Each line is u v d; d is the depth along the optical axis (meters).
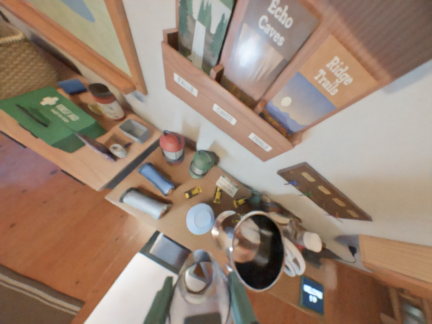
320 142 0.258
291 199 0.529
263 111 0.247
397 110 0.162
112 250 0.942
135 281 0.355
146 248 0.450
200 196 0.528
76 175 0.438
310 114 0.206
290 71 0.181
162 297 0.116
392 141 0.191
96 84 0.438
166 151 0.415
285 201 0.576
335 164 0.281
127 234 1.016
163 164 0.517
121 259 0.944
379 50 0.127
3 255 0.729
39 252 0.792
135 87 0.413
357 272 1.939
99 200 1.025
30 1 0.340
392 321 1.660
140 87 0.399
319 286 0.579
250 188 0.668
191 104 0.293
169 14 0.208
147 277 0.369
